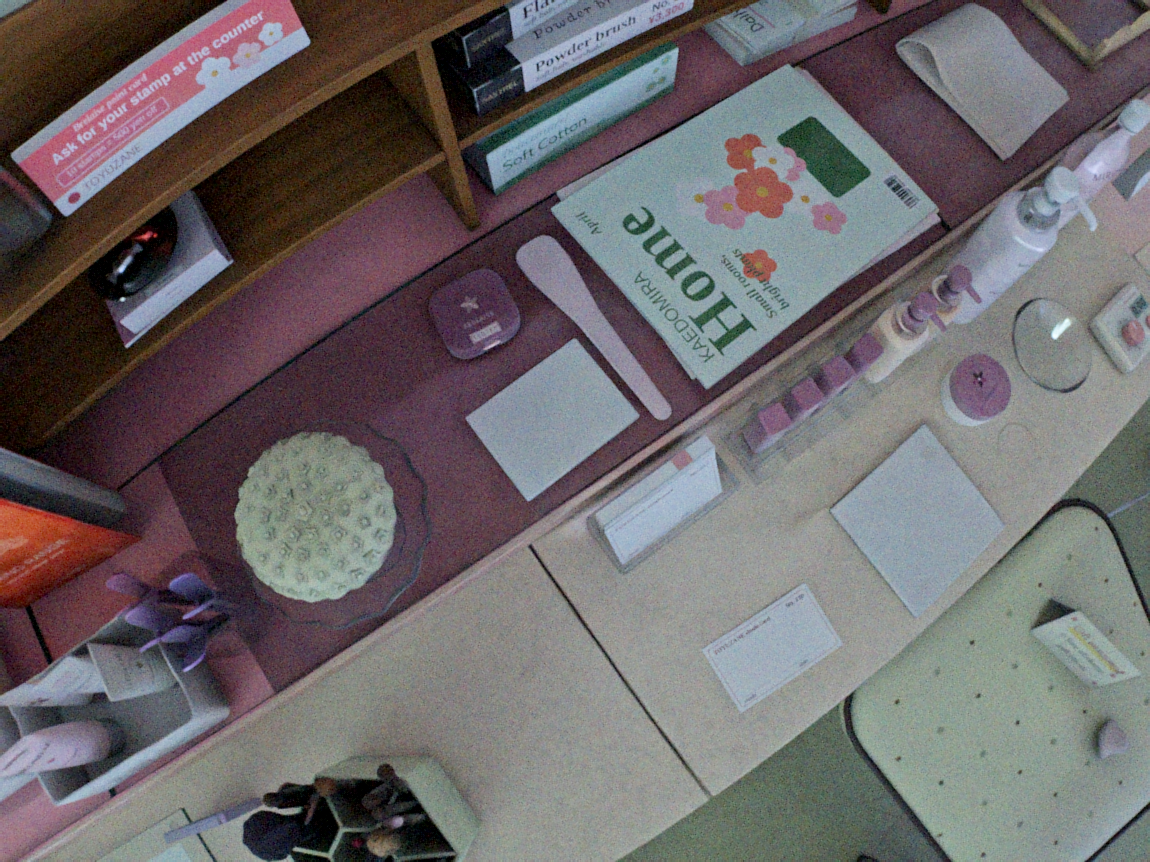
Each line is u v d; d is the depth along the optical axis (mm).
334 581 396
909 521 533
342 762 454
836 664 513
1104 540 812
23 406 425
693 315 533
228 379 546
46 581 470
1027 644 776
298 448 413
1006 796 726
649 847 1122
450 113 480
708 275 542
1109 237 611
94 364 433
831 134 578
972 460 553
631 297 537
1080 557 804
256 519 402
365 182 465
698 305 535
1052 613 785
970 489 539
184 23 376
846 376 489
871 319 585
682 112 609
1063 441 556
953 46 597
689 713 505
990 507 535
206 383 545
